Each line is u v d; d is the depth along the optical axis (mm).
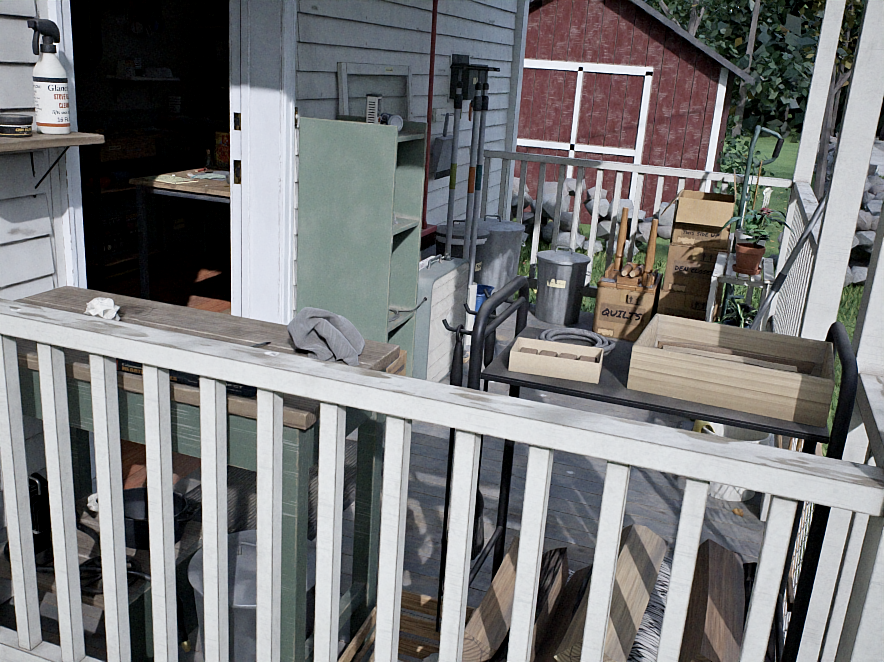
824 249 2573
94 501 2176
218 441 1483
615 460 1212
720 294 4458
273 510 1476
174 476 2871
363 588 2009
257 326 1960
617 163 4902
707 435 1223
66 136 1934
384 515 1396
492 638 1519
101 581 1893
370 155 3086
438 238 4580
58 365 1578
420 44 4184
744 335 1498
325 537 1449
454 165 4005
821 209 2993
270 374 1378
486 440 3310
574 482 3020
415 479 2964
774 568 1193
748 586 1623
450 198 4052
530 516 1304
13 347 1617
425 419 1301
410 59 4103
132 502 2168
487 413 1262
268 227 3209
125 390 1659
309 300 3331
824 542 1644
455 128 3956
